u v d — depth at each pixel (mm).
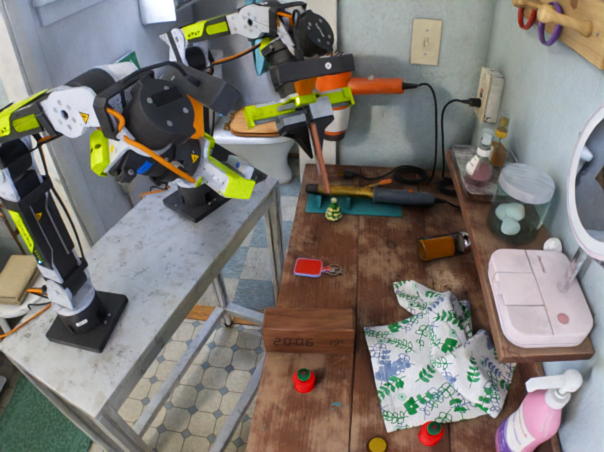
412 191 963
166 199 1067
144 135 356
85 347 710
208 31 669
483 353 634
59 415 1372
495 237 595
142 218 1031
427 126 1052
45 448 1256
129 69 387
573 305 451
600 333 422
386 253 861
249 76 2621
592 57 422
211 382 1535
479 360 620
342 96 671
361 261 846
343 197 1010
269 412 599
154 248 942
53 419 1356
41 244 579
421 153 1107
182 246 945
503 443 502
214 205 1039
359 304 759
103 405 632
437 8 848
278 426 580
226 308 1645
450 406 586
